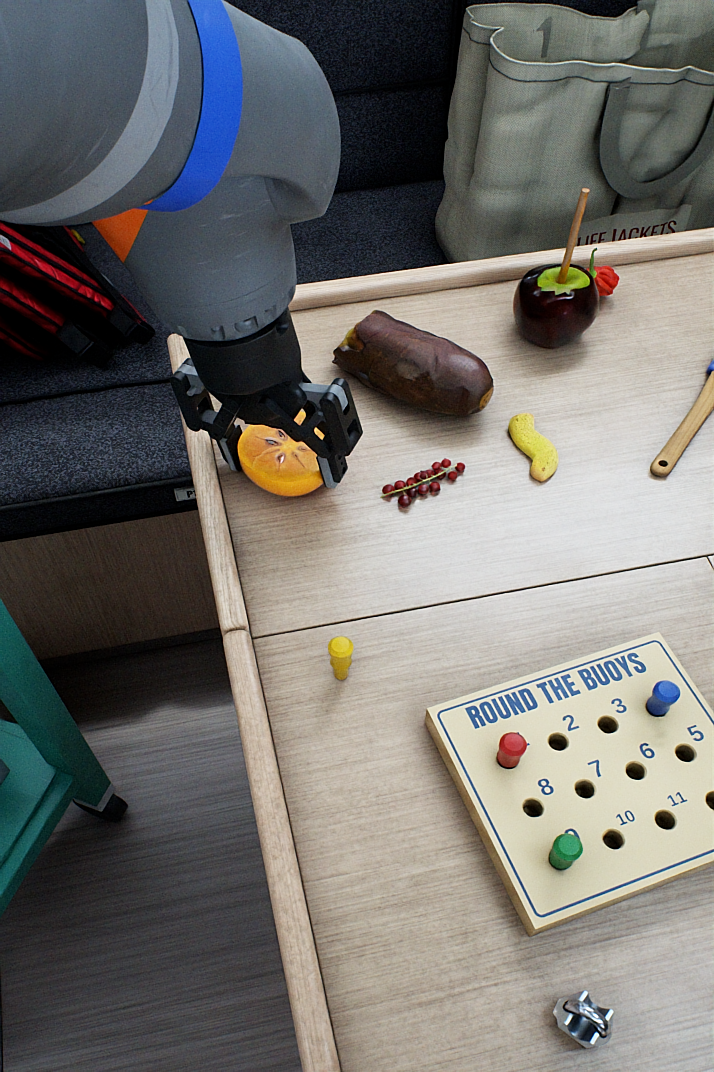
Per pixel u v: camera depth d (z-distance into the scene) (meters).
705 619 0.731
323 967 0.587
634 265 0.974
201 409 0.785
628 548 0.769
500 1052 0.561
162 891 1.307
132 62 0.359
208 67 0.424
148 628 1.471
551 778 0.633
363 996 0.578
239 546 0.770
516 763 0.631
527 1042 0.564
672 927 0.601
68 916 1.288
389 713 0.686
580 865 0.600
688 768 0.637
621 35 1.252
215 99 0.431
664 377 0.881
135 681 1.491
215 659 1.514
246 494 0.801
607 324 0.923
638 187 1.219
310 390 0.705
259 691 0.674
